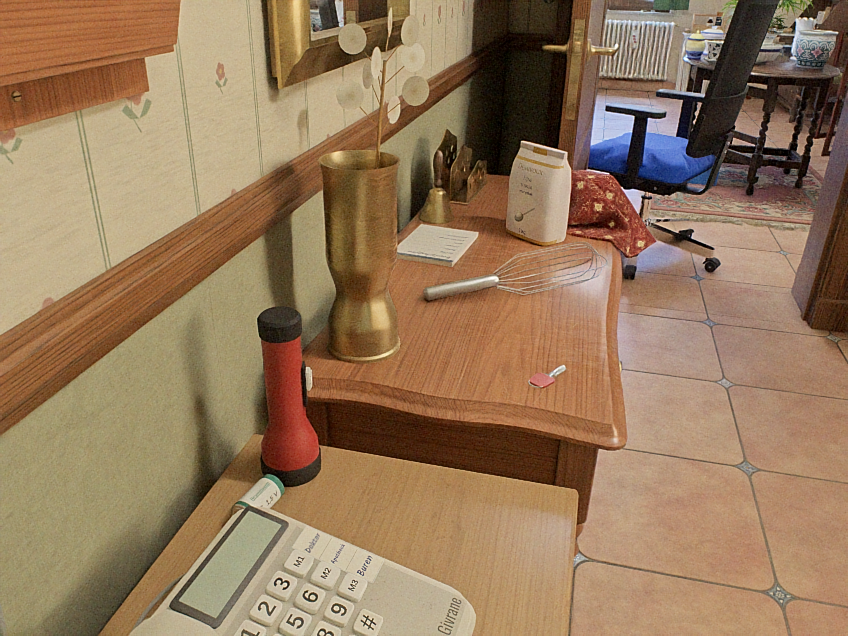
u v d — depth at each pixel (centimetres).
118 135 51.6
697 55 420.8
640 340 254.6
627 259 325.1
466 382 78.2
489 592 56.9
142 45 47.1
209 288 67.5
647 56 747.5
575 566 158.0
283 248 83.3
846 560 160.2
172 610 48.1
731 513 174.0
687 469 189.2
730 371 236.0
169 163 58.4
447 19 152.7
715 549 163.0
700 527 169.4
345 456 72.4
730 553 161.9
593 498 178.3
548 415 73.6
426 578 55.2
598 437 71.6
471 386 77.5
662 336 257.6
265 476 65.6
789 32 635.5
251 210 71.0
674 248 339.2
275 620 49.2
